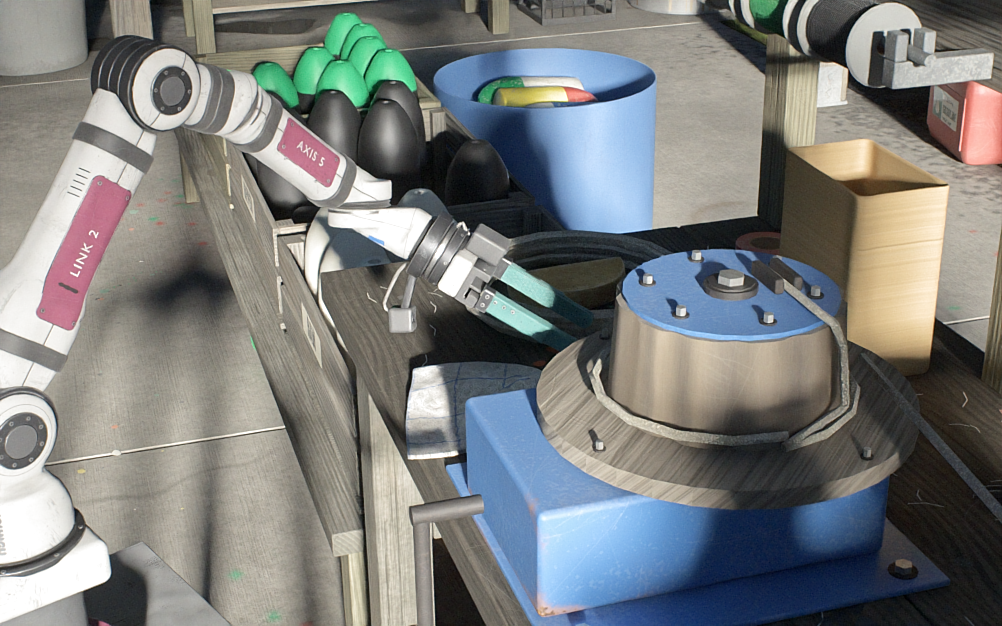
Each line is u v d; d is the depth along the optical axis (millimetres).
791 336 1115
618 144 3718
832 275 1484
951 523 1259
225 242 3185
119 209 1200
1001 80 1359
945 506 1283
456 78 4053
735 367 1117
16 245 4062
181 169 4354
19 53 5626
